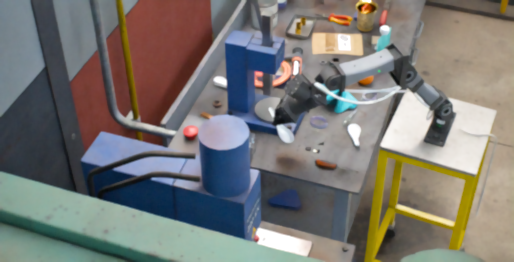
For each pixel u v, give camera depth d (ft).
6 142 6.262
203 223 6.453
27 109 6.460
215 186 6.097
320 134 8.964
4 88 6.065
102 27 6.697
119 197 6.623
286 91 7.883
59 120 6.990
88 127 7.589
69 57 6.940
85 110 7.452
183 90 9.060
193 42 9.823
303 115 9.171
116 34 7.727
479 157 8.687
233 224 6.324
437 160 8.659
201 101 9.417
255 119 8.994
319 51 10.122
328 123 9.104
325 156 8.696
